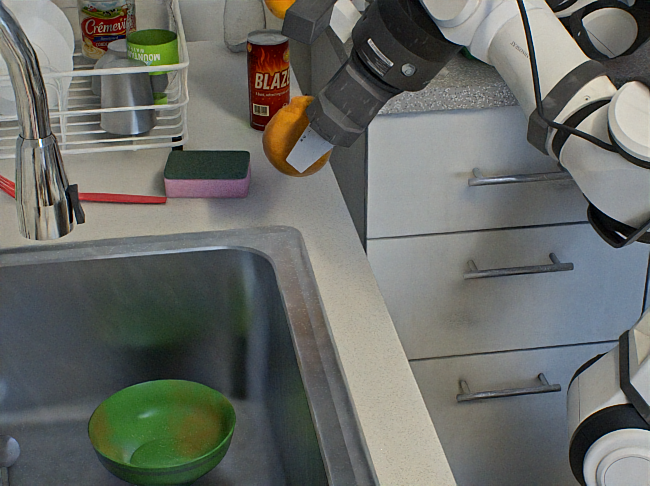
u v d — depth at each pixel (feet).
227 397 4.614
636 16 4.949
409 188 5.989
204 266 4.390
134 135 5.084
